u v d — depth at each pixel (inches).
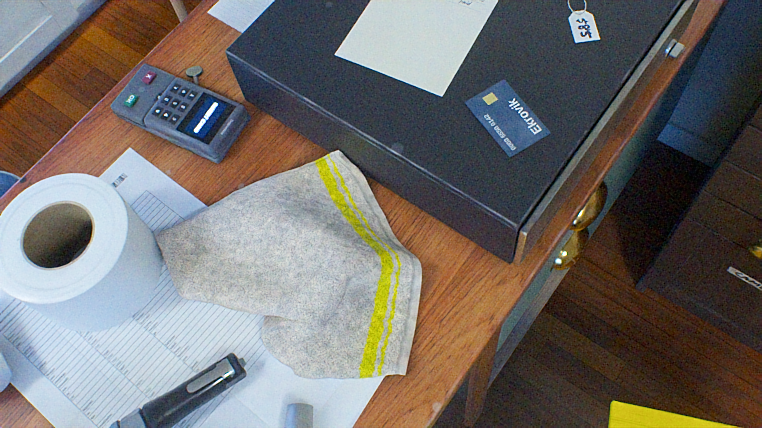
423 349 31.74
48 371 32.77
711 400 64.35
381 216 34.45
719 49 62.19
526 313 64.78
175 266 33.30
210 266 33.29
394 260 31.92
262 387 31.60
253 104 37.75
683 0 35.20
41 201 31.77
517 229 29.55
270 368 31.94
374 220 34.23
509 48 33.01
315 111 33.10
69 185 32.00
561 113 31.28
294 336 31.43
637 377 65.76
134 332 33.22
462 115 31.67
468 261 33.33
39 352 33.20
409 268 32.17
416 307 32.35
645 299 68.82
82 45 88.54
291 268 32.08
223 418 31.17
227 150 36.83
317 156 36.47
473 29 33.62
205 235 34.21
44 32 83.45
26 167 81.48
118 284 31.13
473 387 46.05
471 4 34.26
